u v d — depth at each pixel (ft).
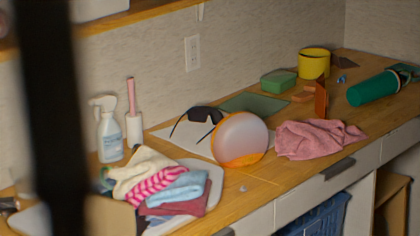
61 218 1.289
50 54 1.159
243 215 7.942
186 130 9.421
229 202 7.978
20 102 1.203
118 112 9.042
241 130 8.429
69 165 1.242
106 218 6.980
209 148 9.016
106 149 8.576
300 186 8.715
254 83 10.738
